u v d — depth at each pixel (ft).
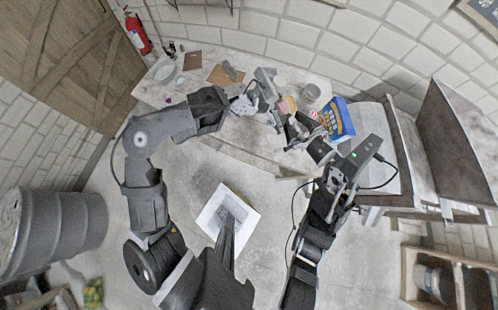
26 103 1.718
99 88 3.797
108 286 2.056
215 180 4.076
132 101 5.560
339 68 2.227
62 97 2.607
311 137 0.890
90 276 2.076
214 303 0.343
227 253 0.932
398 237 2.267
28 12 1.316
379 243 2.375
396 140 1.330
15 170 1.456
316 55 2.299
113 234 2.947
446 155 0.730
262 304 2.114
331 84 2.601
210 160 4.431
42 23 1.661
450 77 0.956
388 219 2.668
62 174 2.820
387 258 2.057
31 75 1.691
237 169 4.246
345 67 2.140
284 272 2.531
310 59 2.425
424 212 1.213
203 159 4.453
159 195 0.568
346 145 1.886
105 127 4.329
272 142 1.919
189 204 3.673
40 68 1.888
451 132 0.681
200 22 2.829
